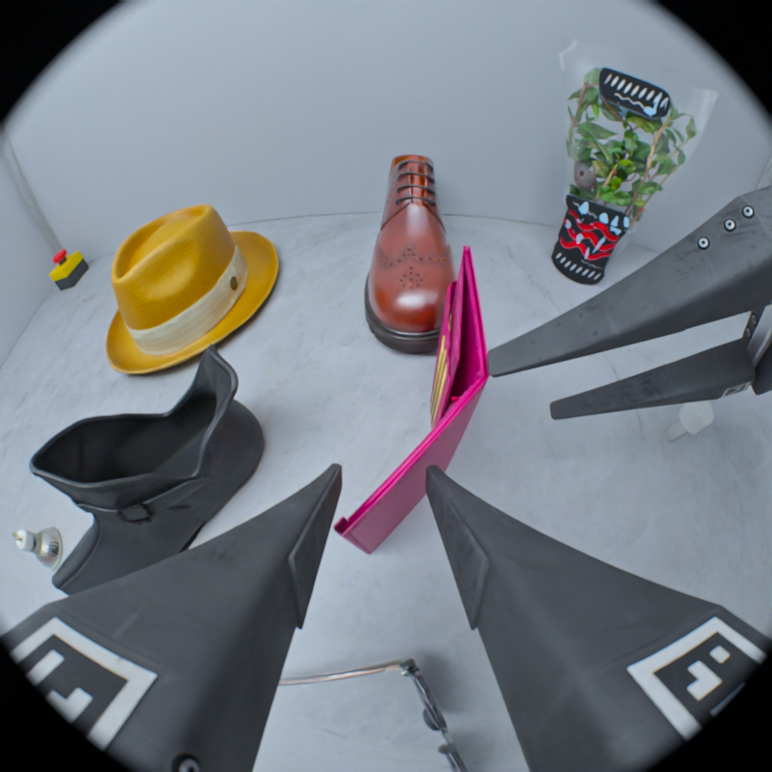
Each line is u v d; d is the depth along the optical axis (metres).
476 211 0.471
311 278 0.381
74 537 0.188
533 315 0.341
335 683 0.150
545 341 0.107
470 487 0.233
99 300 0.398
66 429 0.131
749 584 0.136
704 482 0.212
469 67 0.273
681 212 0.381
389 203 0.311
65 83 0.164
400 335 0.278
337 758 0.111
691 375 0.121
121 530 0.160
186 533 0.190
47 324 0.381
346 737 0.123
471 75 0.283
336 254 0.411
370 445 0.255
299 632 0.171
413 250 0.286
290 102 0.319
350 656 0.163
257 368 0.302
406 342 0.280
